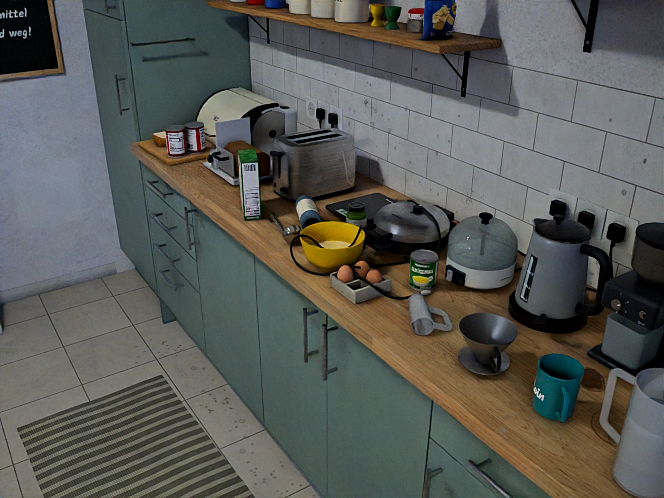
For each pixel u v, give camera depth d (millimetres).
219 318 2345
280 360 1958
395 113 2073
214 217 2017
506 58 1644
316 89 2437
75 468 2222
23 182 3062
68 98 3034
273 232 1865
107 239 3419
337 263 1596
